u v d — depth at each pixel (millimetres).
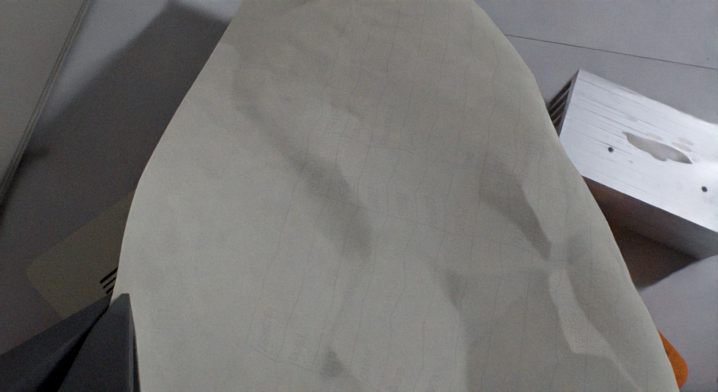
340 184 173
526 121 190
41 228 249
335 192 172
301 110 184
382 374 151
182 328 136
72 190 256
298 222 163
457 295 164
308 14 212
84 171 259
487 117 190
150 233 137
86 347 100
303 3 216
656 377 163
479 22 216
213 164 162
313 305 154
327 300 156
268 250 156
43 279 182
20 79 263
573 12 323
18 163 253
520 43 312
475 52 205
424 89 195
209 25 290
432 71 199
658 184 261
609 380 160
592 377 159
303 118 183
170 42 284
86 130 265
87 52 277
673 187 262
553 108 293
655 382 162
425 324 159
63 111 266
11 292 239
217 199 156
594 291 170
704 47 327
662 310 275
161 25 287
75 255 188
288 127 180
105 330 106
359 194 173
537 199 179
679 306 276
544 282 169
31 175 255
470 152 184
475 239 172
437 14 215
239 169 165
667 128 271
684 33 329
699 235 265
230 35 201
